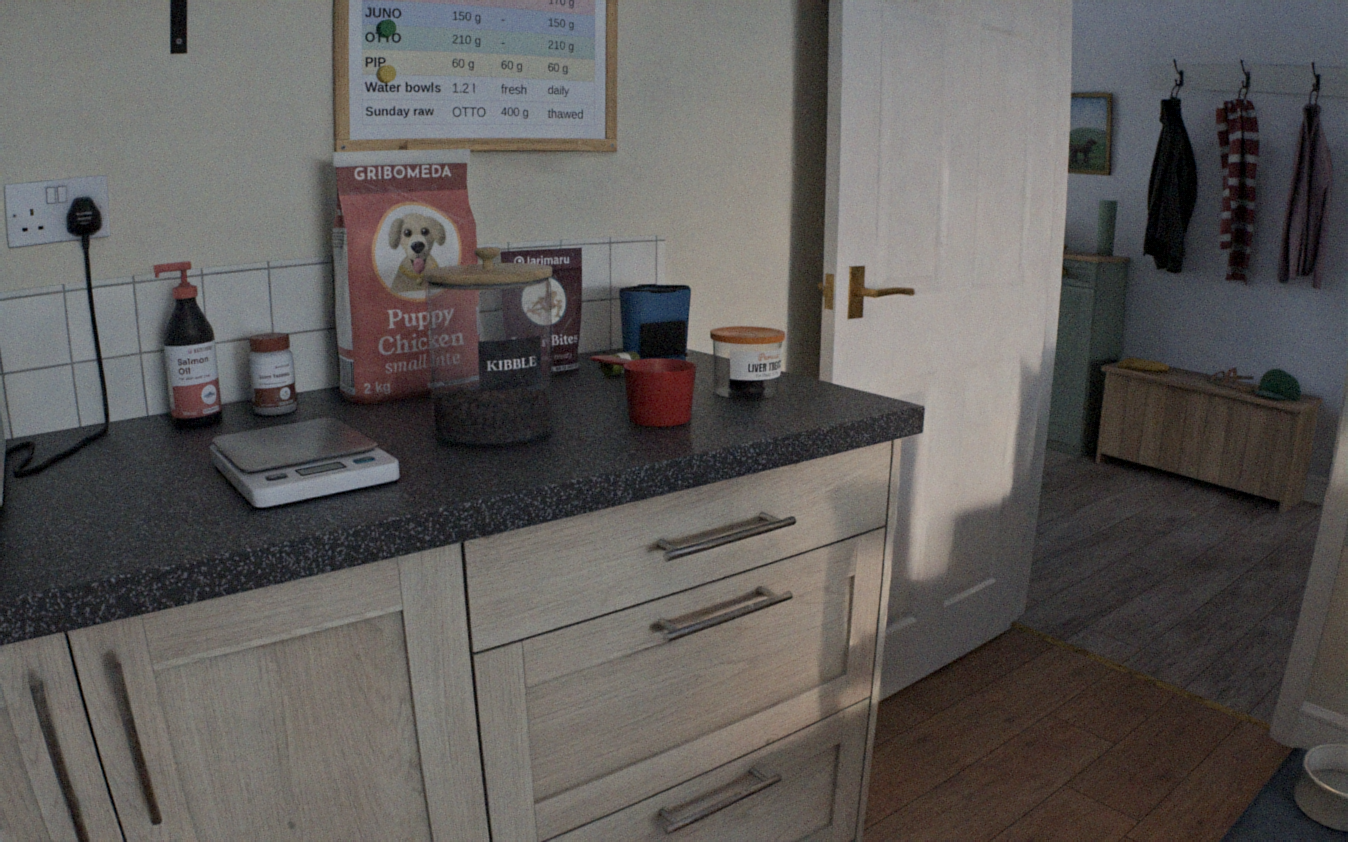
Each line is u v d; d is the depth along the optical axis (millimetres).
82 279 1147
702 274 1810
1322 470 3629
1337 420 3542
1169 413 3896
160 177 1182
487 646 1010
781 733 1353
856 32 1716
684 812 1266
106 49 1088
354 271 1246
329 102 1306
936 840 1752
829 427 1205
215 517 856
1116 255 4284
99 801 770
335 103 1299
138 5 1098
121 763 779
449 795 1021
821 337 1883
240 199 1261
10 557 738
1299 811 1724
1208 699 2202
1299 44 3348
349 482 930
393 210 1278
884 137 1836
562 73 1519
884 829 1793
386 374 1309
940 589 2320
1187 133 3820
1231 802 1788
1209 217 3865
